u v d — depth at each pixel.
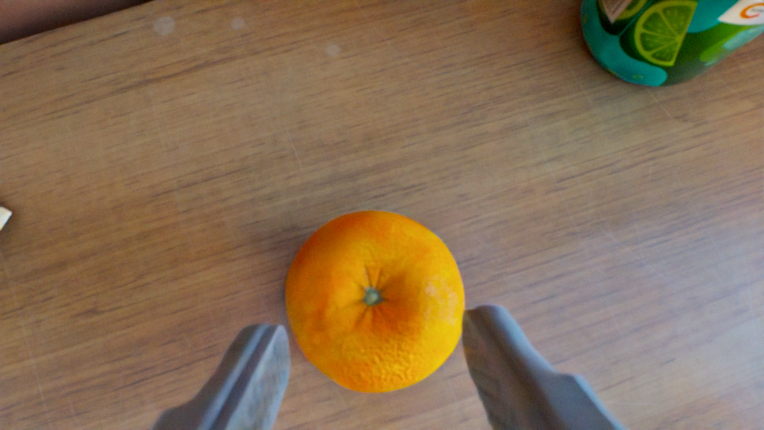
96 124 0.178
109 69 0.183
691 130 0.181
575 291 0.168
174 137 0.178
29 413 0.157
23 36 0.206
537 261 0.170
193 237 0.170
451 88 0.183
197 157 0.176
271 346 0.095
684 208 0.175
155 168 0.175
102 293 0.166
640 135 0.180
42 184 0.173
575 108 0.182
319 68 0.184
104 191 0.173
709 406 0.160
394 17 0.189
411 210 0.173
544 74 0.185
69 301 0.165
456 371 0.162
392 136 0.179
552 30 0.189
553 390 0.068
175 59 0.184
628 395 0.161
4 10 0.189
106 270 0.167
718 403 0.161
